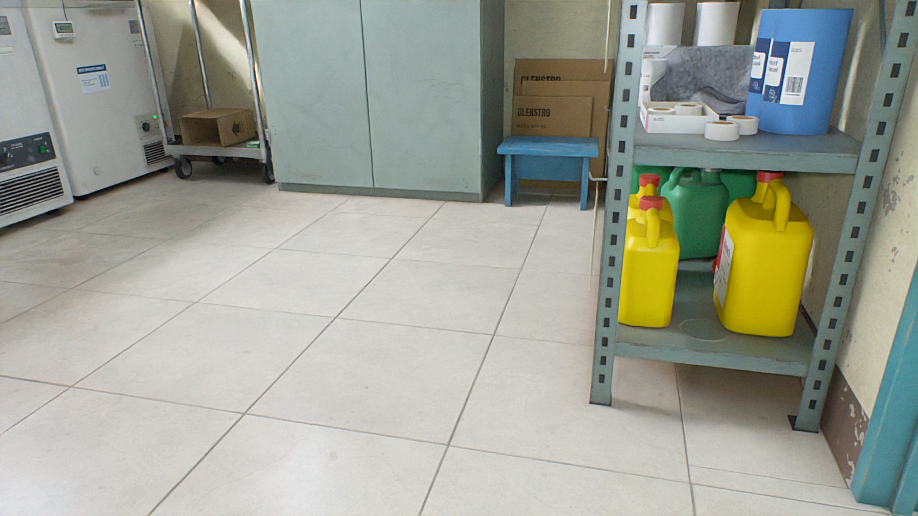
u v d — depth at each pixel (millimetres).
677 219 1435
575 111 2517
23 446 1081
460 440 1080
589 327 1458
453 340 1409
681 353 1095
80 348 1398
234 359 1344
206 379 1272
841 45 996
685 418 1130
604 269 1065
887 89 861
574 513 920
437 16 2162
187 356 1359
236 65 2916
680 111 1171
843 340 1033
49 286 1727
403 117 2334
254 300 1620
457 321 1495
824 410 1092
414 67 2251
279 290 1677
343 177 2492
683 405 1167
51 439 1098
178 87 3036
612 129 973
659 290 1127
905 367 835
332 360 1335
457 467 1017
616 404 1173
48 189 2254
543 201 2423
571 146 2282
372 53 2269
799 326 1160
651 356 1111
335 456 1046
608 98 2486
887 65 850
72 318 1537
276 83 2407
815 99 1020
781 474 991
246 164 3089
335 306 1581
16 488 985
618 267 1057
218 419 1146
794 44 1005
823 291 1147
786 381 1237
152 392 1231
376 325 1482
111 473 1014
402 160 2401
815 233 1219
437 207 2368
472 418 1138
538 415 1144
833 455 1036
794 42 1004
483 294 1635
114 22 2561
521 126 2579
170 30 2930
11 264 1880
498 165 2667
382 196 2506
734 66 1355
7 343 1424
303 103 2412
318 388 1236
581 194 2281
